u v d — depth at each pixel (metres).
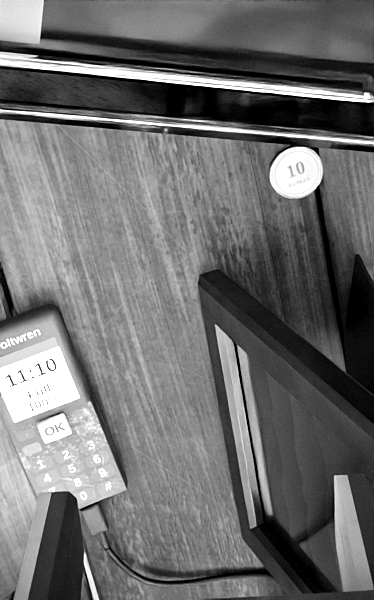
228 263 0.607
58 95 0.377
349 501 0.281
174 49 0.425
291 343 0.523
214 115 0.387
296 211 0.604
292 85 0.429
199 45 0.426
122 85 0.385
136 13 0.418
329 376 0.492
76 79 0.382
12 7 0.409
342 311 0.632
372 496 0.283
